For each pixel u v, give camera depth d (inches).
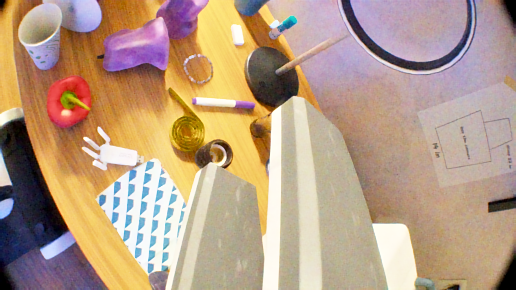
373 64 20.76
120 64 14.72
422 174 21.01
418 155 20.73
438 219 20.84
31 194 25.38
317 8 22.18
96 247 13.16
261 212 20.38
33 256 27.60
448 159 18.19
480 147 15.26
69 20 13.07
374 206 27.11
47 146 12.51
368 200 27.49
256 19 24.11
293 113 2.30
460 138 16.65
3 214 14.46
